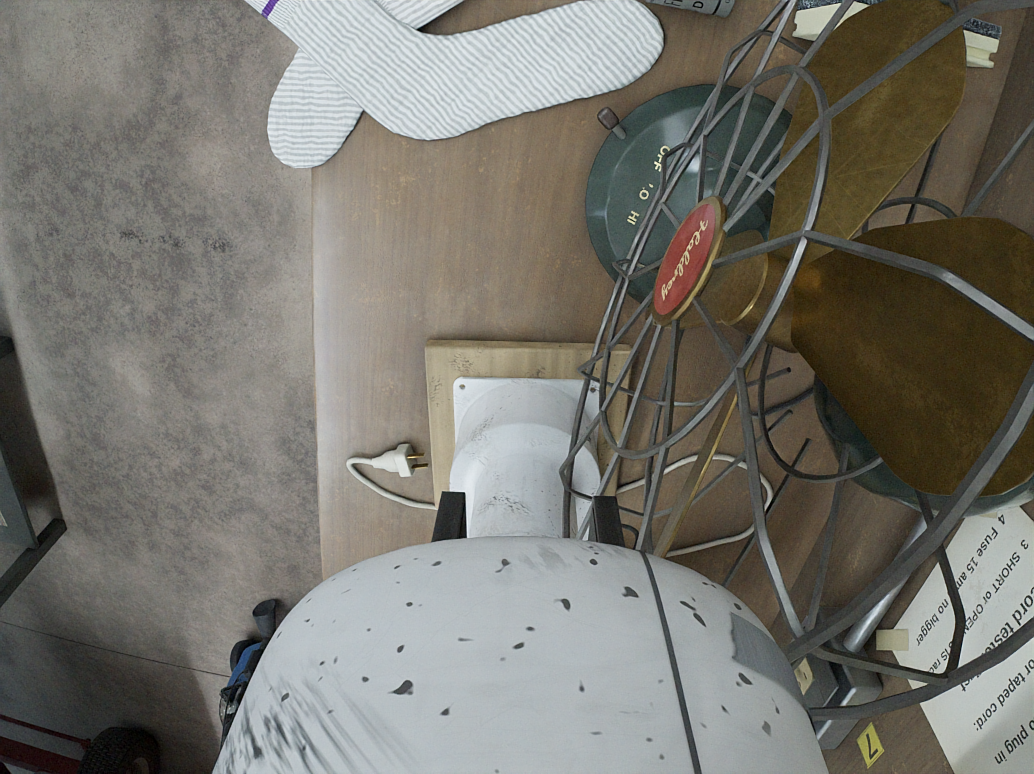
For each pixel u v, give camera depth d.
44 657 2.316
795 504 0.612
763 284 0.210
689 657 0.061
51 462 1.765
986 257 0.122
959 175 0.444
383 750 0.050
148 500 1.818
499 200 0.475
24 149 1.291
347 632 0.065
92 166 1.315
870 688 0.475
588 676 0.056
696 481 0.218
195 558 1.933
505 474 0.448
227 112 1.259
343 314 0.526
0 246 1.415
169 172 1.325
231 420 1.656
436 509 0.622
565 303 0.515
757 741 0.054
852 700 0.480
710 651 0.063
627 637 0.061
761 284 0.210
